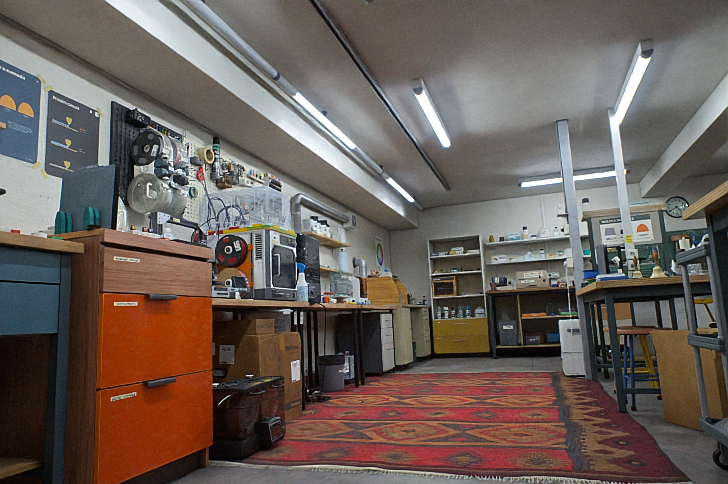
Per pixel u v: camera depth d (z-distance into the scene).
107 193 1.827
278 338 3.008
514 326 6.602
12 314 1.478
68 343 1.644
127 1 2.247
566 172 4.428
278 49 3.114
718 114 3.987
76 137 2.491
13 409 1.739
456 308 7.473
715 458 1.787
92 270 1.704
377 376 5.194
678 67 3.609
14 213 2.156
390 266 7.877
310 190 5.185
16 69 2.224
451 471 1.888
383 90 3.742
